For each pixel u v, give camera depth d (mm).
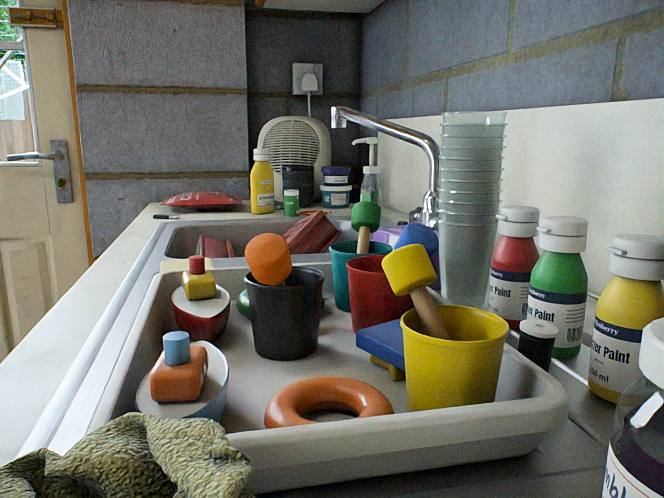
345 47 1556
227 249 954
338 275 542
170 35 1352
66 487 227
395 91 1277
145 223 1096
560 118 654
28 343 471
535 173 711
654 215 520
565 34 656
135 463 217
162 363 306
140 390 316
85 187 1474
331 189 1301
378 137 1388
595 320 381
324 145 1417
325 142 1421
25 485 211
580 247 430
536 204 712
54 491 227
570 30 646
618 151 562
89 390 380
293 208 1178
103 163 1383
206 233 1080
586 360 448
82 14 1299
